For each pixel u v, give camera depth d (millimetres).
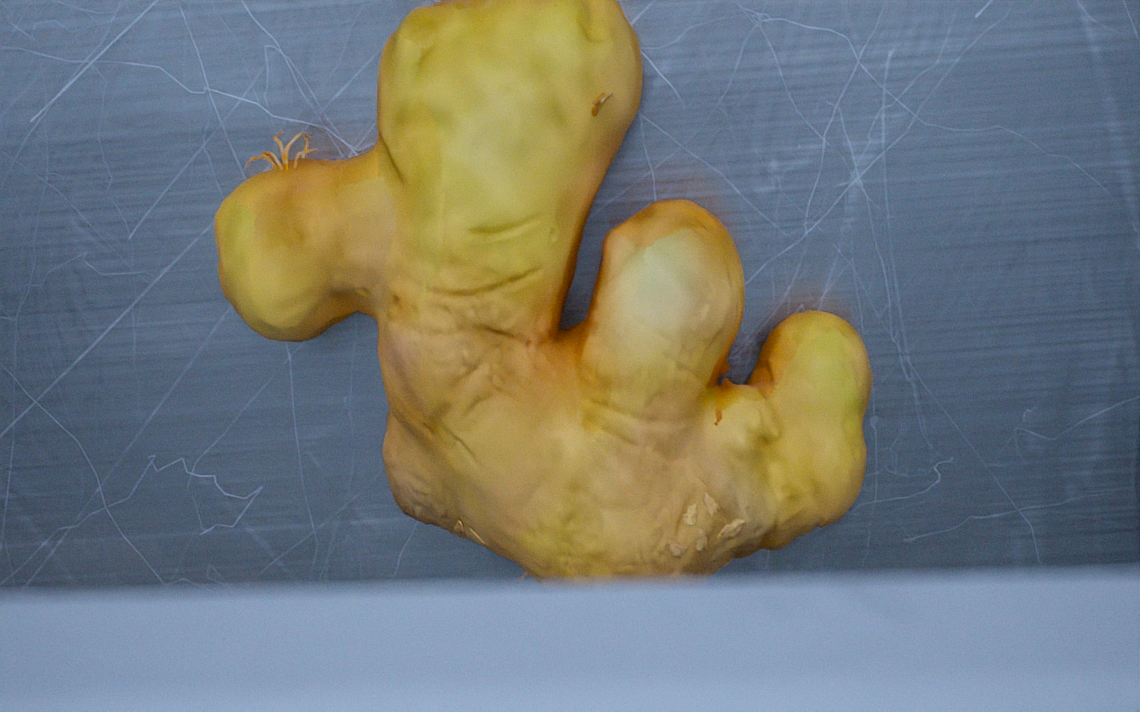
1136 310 457
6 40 458
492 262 425
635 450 430
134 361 467
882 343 460
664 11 452
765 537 443
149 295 465
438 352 428
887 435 463
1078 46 450
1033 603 51
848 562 467
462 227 424
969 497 464
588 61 426
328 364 465
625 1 452
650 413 430
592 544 431
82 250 464
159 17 456
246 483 469
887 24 451
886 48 452
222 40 457
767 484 438
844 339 444
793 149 455
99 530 472
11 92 460
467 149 424
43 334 467
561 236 431
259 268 436
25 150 461
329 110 458
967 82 452
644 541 430
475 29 430
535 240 426
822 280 459
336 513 470
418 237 429
